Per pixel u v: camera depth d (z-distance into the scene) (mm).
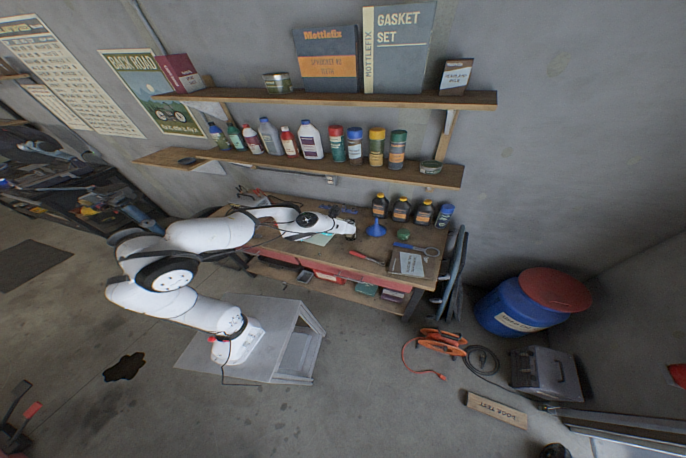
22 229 2917
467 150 1020
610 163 882
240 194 1480
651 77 668
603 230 1128
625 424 918
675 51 616
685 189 872
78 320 1896
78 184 2115
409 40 692
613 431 1004
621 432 973
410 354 1576
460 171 1016
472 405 1322
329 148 1258
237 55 1003
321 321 1789
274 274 1943
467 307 1820
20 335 1819
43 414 1414
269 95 913
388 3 718
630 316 1104
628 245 1152
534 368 1249
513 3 638
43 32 1231
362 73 903
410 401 1377
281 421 1334
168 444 1281
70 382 1544
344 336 1692
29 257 2499
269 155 1258
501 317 1449
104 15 1049
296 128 1219
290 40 889
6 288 2186
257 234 1360
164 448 1269
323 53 795
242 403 1409
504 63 745
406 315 1593
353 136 982
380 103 743
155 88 1299
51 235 2792
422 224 1377
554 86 752
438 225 1344
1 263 2452
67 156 2067
